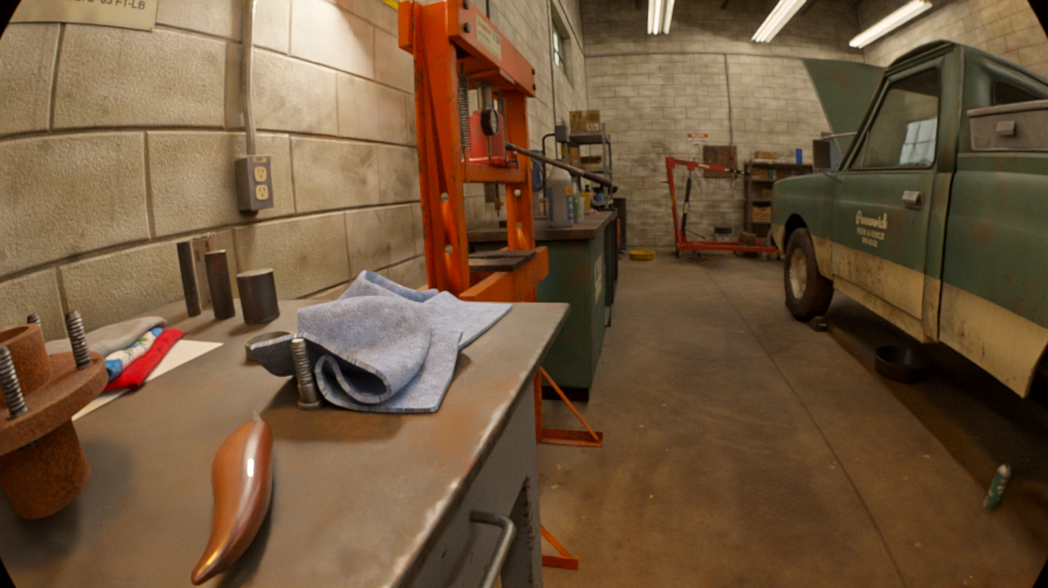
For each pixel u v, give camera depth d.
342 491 0.183
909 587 0.736
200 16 0.608
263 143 0.853
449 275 1.032
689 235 7.368
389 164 1.394
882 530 0.992
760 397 2.021
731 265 5.565
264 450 0.183
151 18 0.496
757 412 1.883
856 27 5.545
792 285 3.312
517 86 1.352
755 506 1.273
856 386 1.964
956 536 0.816
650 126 7.075
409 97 1.492
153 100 0.555
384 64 1.310
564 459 1.690
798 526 1.132
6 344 0.108
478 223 2.232
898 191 1.576
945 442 1.296
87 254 0.469
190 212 0.680
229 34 0.695
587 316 1.994
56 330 0.409
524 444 0.425
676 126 6.965
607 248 3.181
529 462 0.444
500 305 0.490
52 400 0.119
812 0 5.663
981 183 0.959
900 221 1.564
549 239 1.912
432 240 1.016
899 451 1.350
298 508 0.168
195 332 0.450
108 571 0.102
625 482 1.510
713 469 1.517
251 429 0.196
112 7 0.404
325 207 1.092
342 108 1.124
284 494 0.177
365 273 0.438
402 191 1.487
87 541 0.112
